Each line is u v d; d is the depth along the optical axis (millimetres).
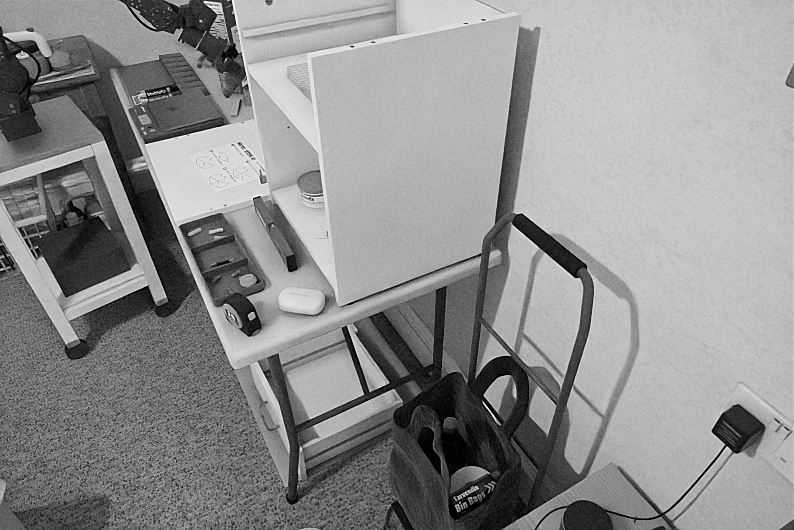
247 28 1066
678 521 1025
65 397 1814
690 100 728
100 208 2358
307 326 1043
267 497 1555
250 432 1709
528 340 1279
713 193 743
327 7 1115
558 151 982
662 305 887
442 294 1323
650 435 1015
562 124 951
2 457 1657
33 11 2117
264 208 1258
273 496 1556
